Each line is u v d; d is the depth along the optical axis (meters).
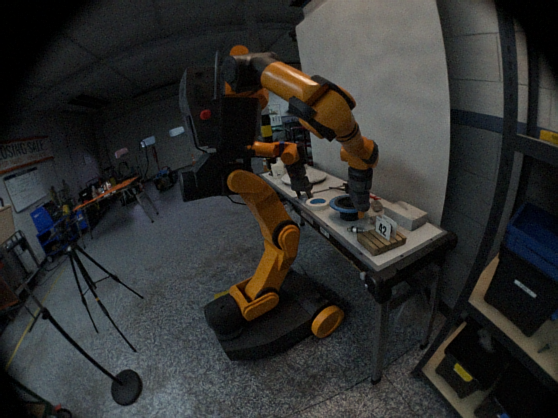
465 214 0.824
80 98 3.010
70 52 1.292
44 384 0.622
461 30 0.390
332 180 1.385
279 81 0.419
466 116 0.622
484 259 0.423
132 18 1.461
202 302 1.502
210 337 1.226
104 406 0.679
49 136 2.687
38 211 2.044
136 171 6.854
